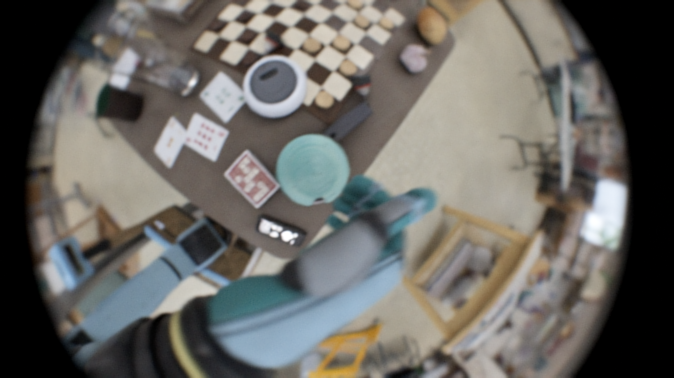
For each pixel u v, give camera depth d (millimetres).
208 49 176
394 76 239
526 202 1510
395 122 261
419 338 1830
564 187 583
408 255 1256
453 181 1142
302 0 169
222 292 50
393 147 1000
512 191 1354
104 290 548
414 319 1594
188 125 210
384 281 63
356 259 58
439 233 1255
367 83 205
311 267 56
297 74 193
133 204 800
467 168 1136
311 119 242
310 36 200
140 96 163
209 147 227
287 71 189
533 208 1630
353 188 126
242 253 577
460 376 1500
